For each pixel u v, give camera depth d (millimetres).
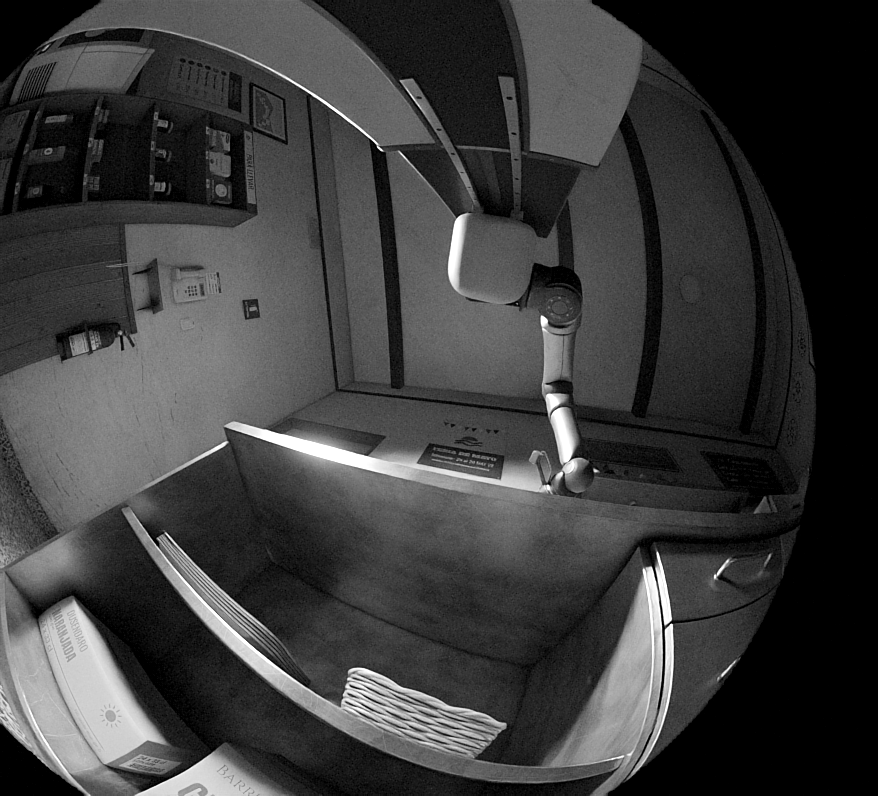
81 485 1056
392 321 2680
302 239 2287
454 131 182
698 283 932
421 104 144
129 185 985
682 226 859
